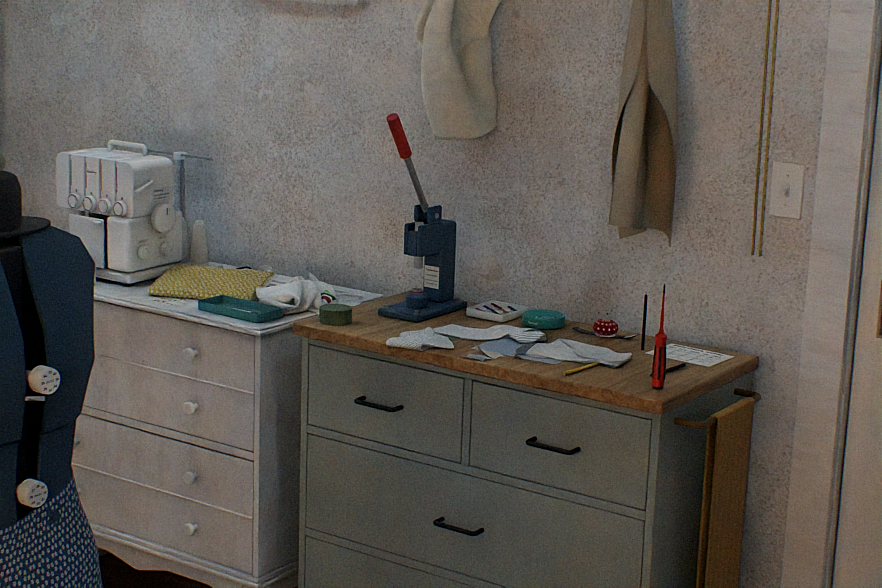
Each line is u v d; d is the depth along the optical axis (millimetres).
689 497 3258
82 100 4479
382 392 3468
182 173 4135
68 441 2211
